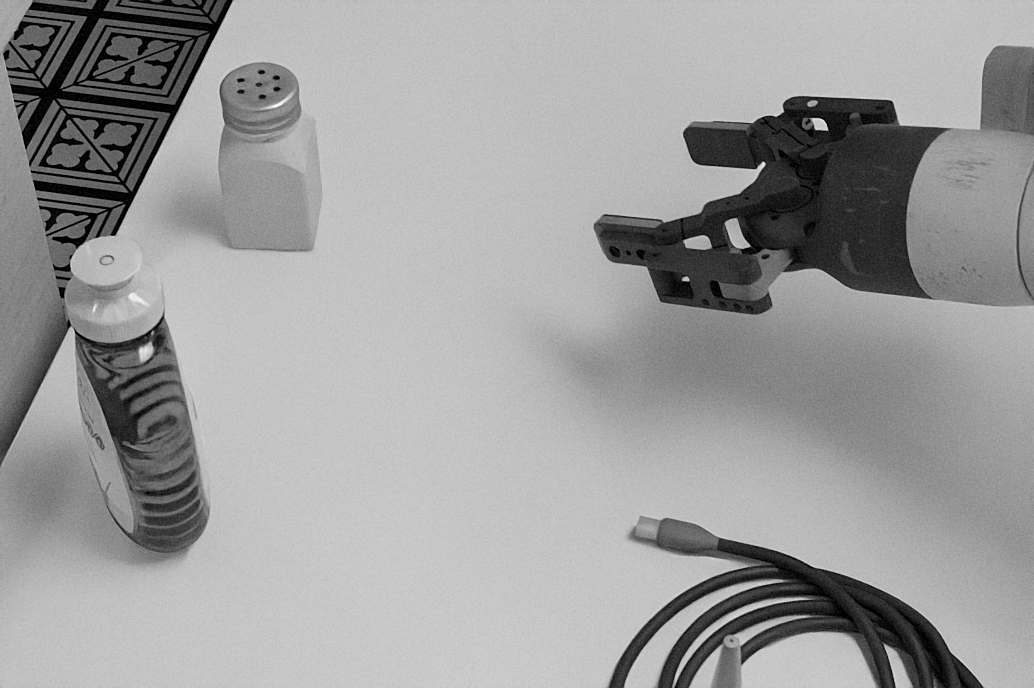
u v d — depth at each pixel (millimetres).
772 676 902
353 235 1099
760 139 984
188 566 946
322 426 1005
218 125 1163
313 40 1216
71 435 1003
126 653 913
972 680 892
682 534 943
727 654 654
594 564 945
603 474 983
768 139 969
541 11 1234
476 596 933
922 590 933
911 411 1009
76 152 2265
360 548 953
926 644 906
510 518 964
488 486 978
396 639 917
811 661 907
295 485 979
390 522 963
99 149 2268
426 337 1046
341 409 1013
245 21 1229
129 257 856
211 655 912
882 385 1021
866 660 907
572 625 922
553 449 994
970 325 1049
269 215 1072
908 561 945
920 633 909
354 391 1021
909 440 996
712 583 930
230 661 910
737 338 1044
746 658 904
